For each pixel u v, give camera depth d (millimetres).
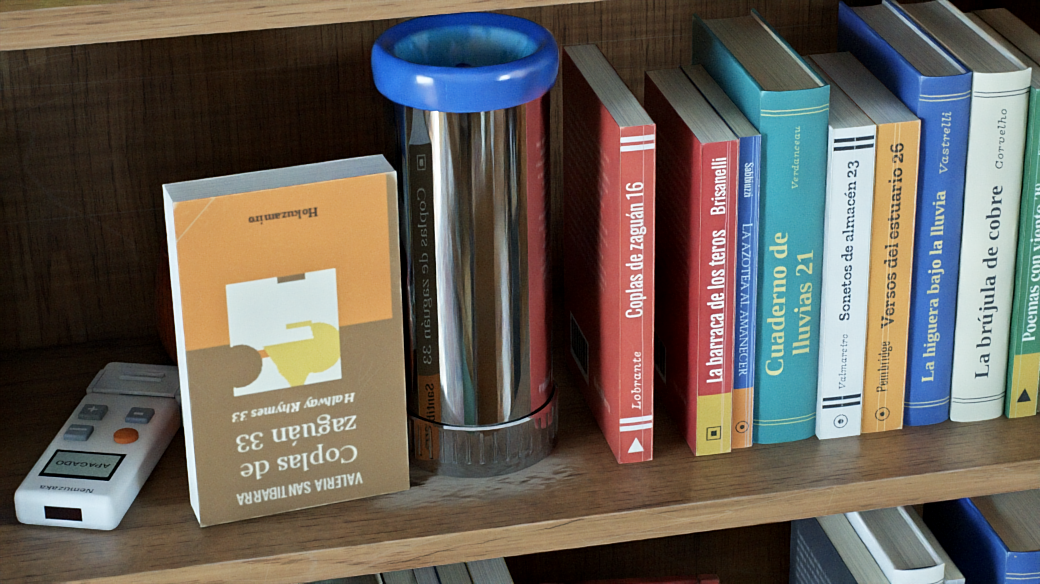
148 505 1211
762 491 1214
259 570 1166
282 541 1177
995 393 1275
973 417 1278
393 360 1186
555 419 1250
